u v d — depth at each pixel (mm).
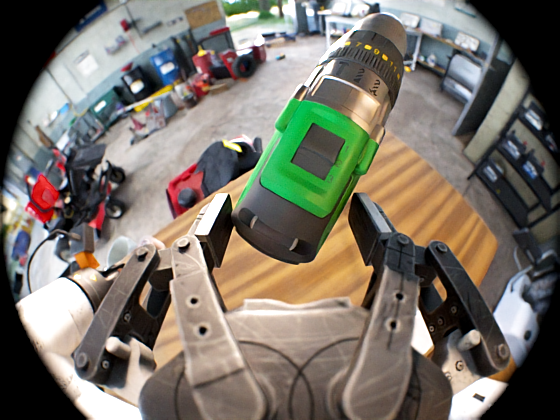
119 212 1602
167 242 423
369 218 81
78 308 108
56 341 61
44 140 2012
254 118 2023
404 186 404
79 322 102
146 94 3129
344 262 347
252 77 2721
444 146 1495
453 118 1714
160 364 280
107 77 2462
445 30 1597
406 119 1741
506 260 854
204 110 2368
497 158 1027
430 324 52
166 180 1770
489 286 825
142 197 1726
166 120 2504
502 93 652
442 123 1674
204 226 77
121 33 1887
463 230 324
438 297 60
